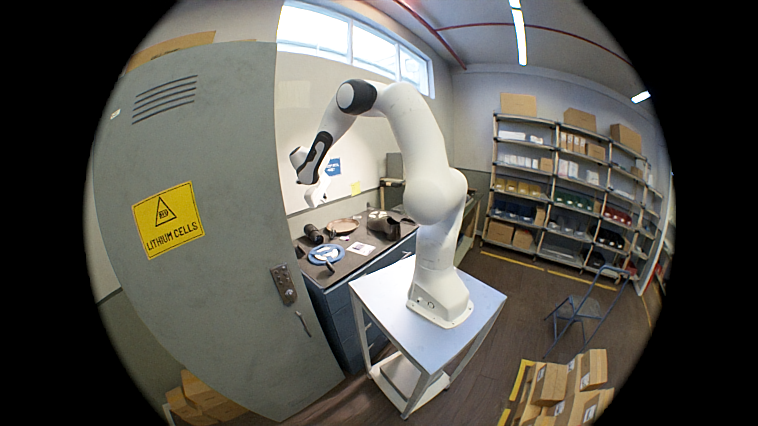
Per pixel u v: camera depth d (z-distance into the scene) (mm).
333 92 996
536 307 1333
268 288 491
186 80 167
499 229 2326
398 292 577
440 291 450
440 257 442
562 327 967
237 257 403
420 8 902
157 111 134
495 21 802
